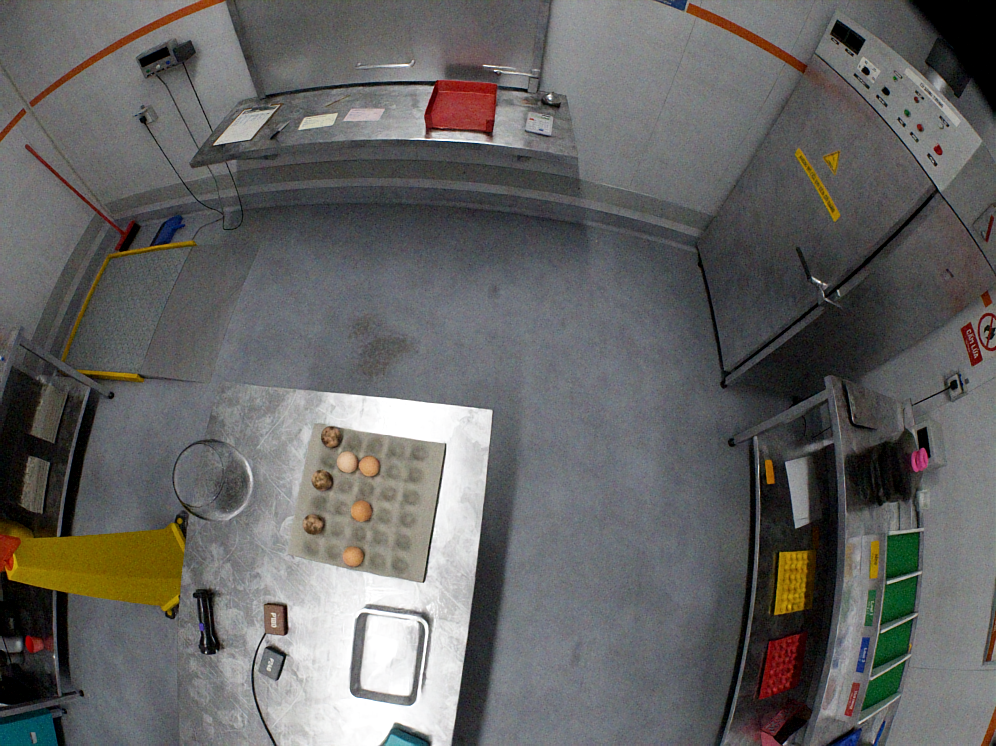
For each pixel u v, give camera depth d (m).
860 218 0.698
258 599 0.815
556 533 1.676
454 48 1.174
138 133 1.469
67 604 1.519
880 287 0.763
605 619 1.563
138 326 1.944
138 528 1.671
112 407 1.860
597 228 2.144
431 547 0.851
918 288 0.644
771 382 1.632
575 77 1.249
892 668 0.600
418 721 0.738
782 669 1.222
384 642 0.792
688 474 1.734
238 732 0.712
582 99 1.358
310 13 0.969
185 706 0.722
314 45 1.142
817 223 0.938
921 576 0.702
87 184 1.745
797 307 1.144
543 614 1.579
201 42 1.012
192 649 0.771
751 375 1.620
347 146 1.268
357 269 2.055
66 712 1.286
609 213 2.041
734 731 1.159
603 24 0.943
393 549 0.823
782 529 1.427
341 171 1.975
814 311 1.078
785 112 0.909
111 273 2.092
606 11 0.876
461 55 1.207
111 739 1.284
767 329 1.361
